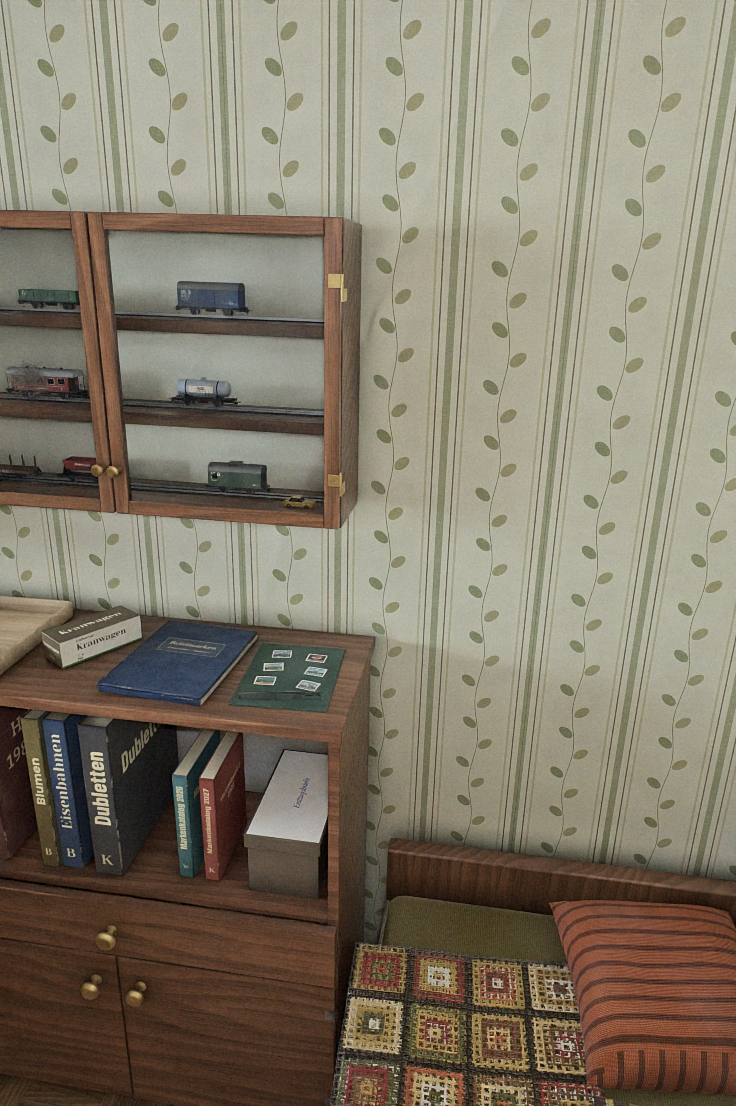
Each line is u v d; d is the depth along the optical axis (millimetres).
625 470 1188
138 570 1376
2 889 1272
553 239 1092
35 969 1328
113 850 1259
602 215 1073
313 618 1357
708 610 1245
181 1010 1309
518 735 1377
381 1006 1212
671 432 1159
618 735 1347
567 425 1178
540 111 1041
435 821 1468
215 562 1348
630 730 1340
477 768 1413
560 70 1021
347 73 1059
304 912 1217
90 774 1211
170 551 1353
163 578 1374
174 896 1247
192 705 1113
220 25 1062
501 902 1436
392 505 1264
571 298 1115
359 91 1064
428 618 1324
